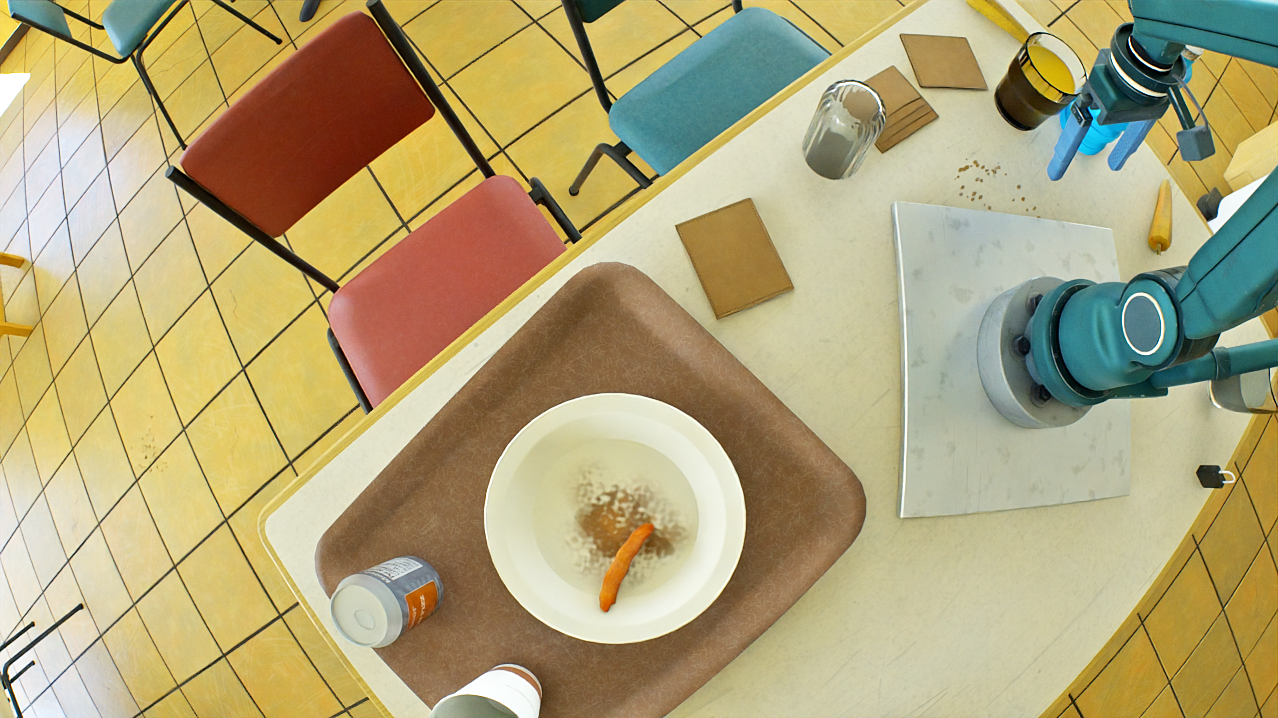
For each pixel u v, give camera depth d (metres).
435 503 0.530
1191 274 0.234
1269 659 0.857
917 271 0.512
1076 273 0.490
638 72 1.431
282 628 1.254
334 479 0.548
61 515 1.394
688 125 0.905
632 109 0.921
